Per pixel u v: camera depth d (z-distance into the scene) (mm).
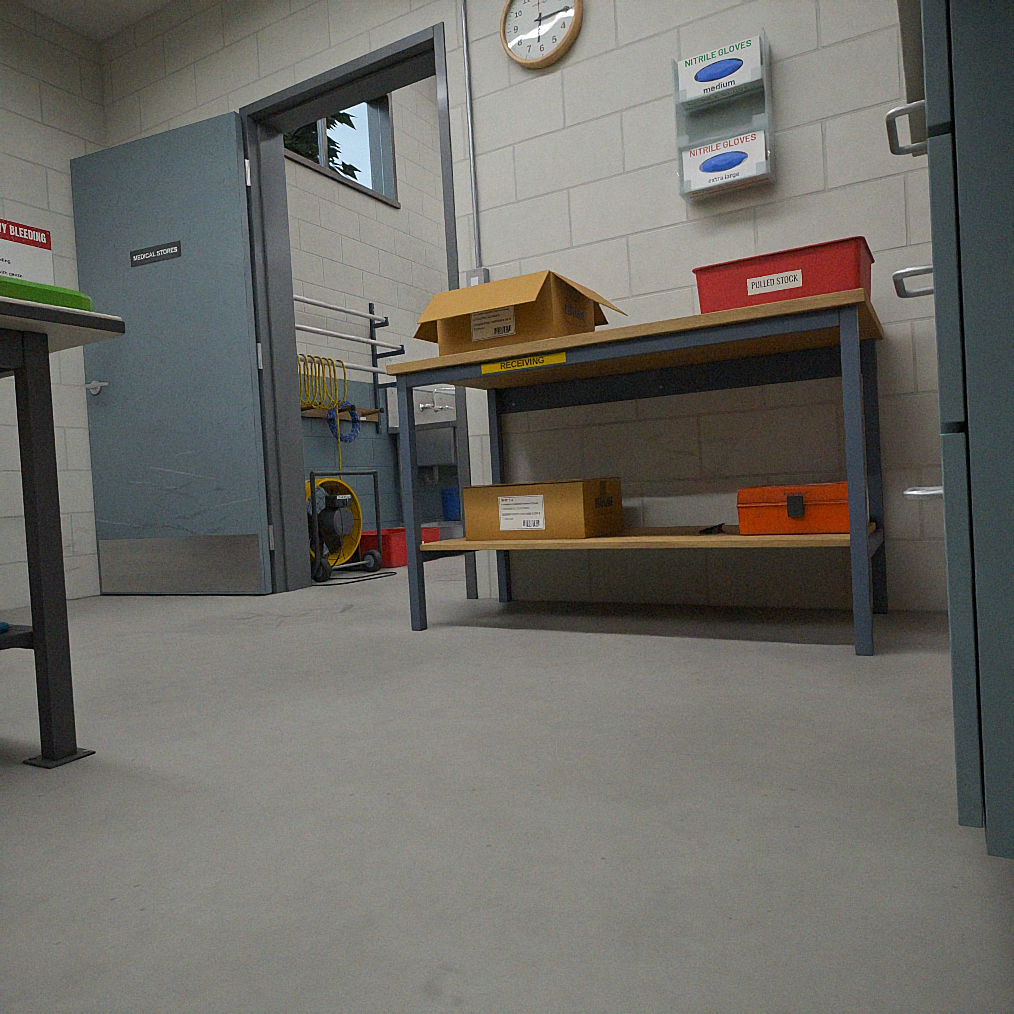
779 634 1951
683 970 651
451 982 653
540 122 2646
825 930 696
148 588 3573
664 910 743
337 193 5313
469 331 2301
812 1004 601
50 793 1145
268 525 3357
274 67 3249
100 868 897
